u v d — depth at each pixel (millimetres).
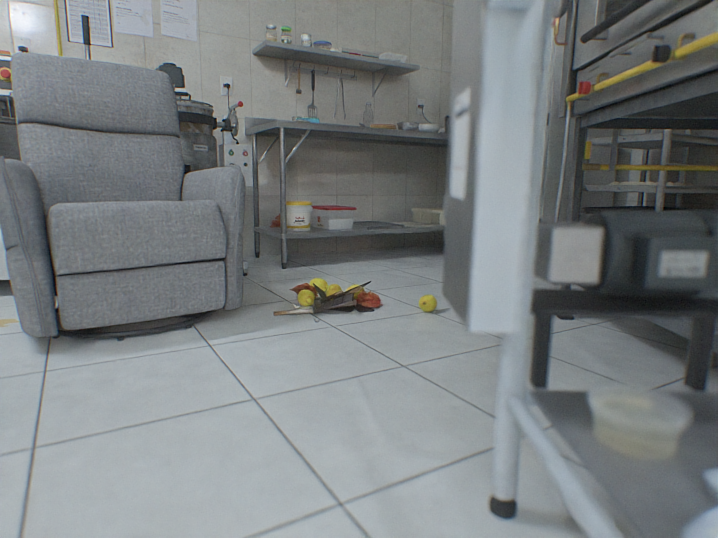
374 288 2441
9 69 2171
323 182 3632
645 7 1281
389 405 1152
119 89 1975
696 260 661
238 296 1812
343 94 3543
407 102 3897
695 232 709
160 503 791
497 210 612
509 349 716
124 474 869
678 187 2422
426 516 768
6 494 809
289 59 3335
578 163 1839
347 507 787
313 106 3469
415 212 3924
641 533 428
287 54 3206
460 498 813
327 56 3244
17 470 877
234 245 1761
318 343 1592
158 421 1062
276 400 1171
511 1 546
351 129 2993
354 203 3797
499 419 744
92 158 1906
